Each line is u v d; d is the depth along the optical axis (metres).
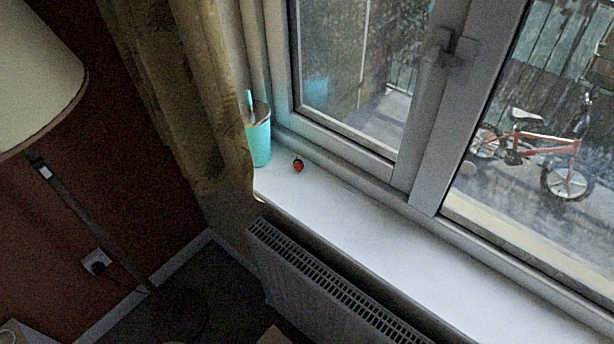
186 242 1.707
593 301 0.624
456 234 0.758
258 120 0.841
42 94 0.537
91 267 1.240
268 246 0.974
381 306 0.848
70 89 0.594
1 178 0.870
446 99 0.572
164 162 1.345
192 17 0.527
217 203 1.398
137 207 1.340
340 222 0.848
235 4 0.770
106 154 1.118
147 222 1.424
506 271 0.718
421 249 0.790
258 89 0.939
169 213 1.508
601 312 0.610
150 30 0.607
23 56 0.506
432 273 0.748
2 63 0.475
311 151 0.951
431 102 0.621
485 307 0.689
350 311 0.842
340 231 0.830
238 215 1.301
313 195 0.907
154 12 0.594
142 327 1.524
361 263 0.771
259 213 1.128
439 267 0.757
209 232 1.796
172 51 0.662
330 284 0.901
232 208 1.298
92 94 0.982
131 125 1.144
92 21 0.880
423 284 0.732
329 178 0.946
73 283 1.245
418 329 0.868
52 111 0.556
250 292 1.641
